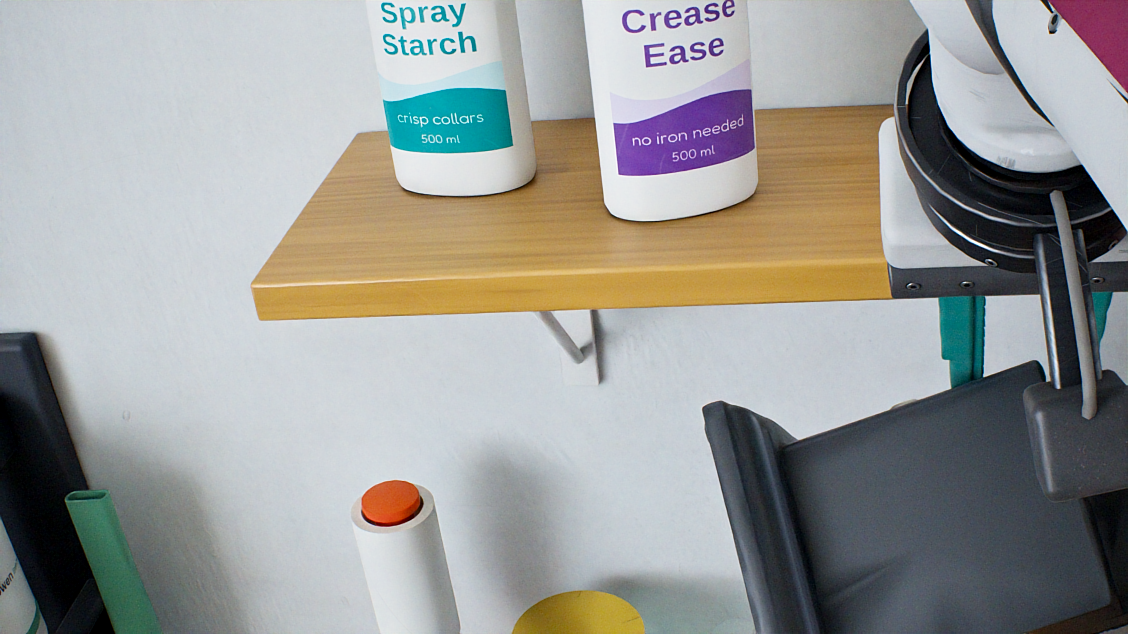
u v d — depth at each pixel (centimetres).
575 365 78.9
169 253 79.6
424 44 59.8
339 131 74.0
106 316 82.6
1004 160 29.0
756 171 59.6
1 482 88.7
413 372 81.5
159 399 85.3
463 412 82.5
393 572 77.3
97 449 88.4
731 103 56.7
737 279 54.6
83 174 77.6
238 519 89.6
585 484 84.0
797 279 54.3
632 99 55.7
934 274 35.5
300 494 87.7
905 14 66.3
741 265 54.3
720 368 78.4
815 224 56.7
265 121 74.3
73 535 90.2
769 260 54.2
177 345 82.9
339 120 73.7
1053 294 29.2
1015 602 41.5
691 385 79.3
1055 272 29.3
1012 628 41.4
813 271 54.0
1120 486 27.8
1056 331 29.1
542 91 71.3
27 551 91.8
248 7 70.9
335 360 81.8
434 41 59.6
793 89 69.3
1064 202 28.6
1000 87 27.0
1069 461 28.0
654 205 58.0
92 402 86.3
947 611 42.5
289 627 94.2
